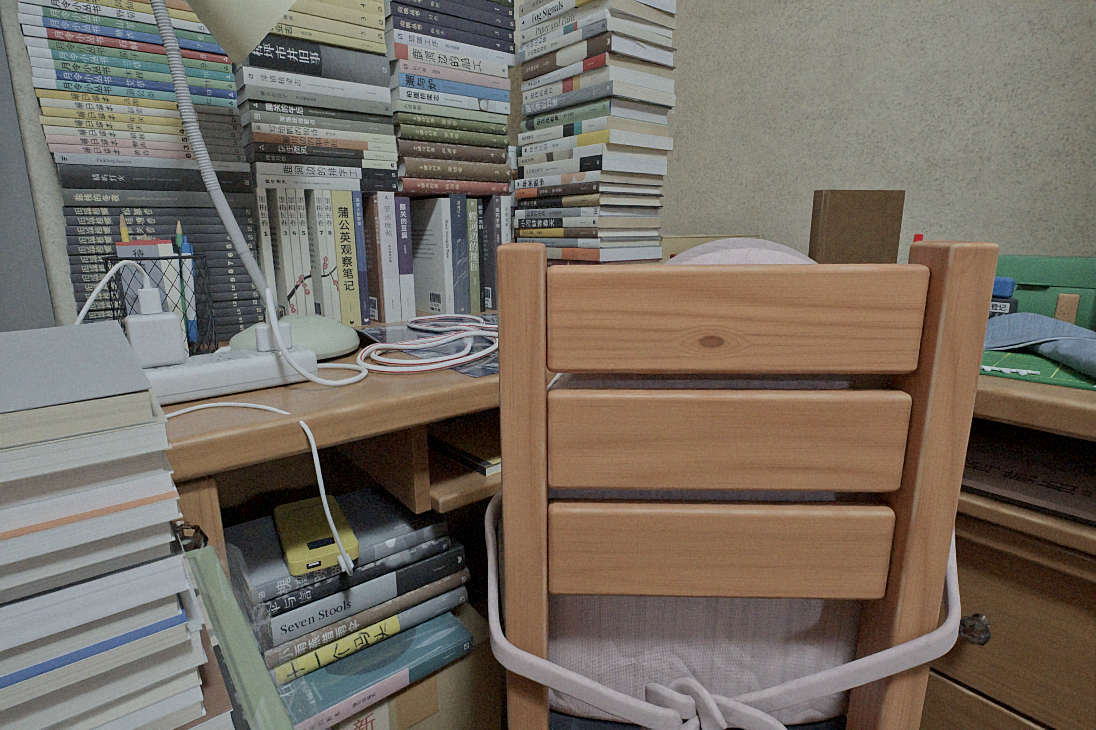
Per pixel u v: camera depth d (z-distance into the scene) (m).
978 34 0.960
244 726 0.243
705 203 1.423
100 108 0.682
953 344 0.396
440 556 0.667
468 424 0.806
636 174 0.894
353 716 0.577
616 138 0.842
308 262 0.861
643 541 0.455
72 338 0.304
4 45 0.695
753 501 0.461
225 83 0.757
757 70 1.270
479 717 0.683
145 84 0.704
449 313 1.026
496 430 0.781
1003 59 0.940
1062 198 0.908
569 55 0.879
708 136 1.390
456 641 0.636
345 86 0.853
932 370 0.404
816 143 1.194
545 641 0.464
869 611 0.485
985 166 0.979
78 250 0.689
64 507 0.196
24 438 0.184
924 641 0.436
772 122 1.261
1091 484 0.598
